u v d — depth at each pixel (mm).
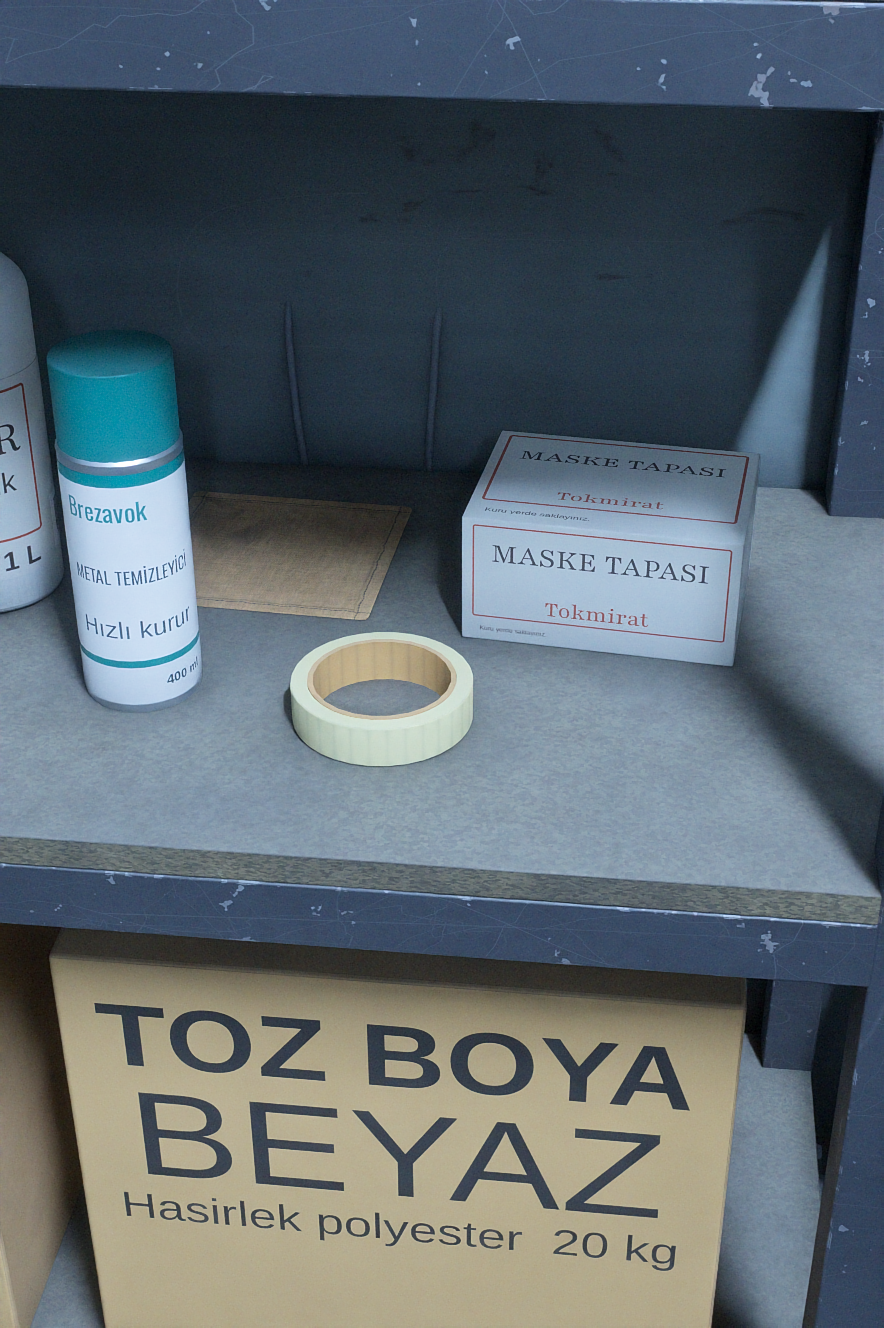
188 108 1171
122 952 1056
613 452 1113
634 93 693
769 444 1247
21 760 976
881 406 1171
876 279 1128
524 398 1250
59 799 946
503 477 1084
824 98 686
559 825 927
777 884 886
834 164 1144
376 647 1033
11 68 715
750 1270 1307
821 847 911
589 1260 1137
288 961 1049
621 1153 1085
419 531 1198
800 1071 1474
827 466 1251
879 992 908
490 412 1258
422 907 913
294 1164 1121
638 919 902
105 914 939
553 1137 1084
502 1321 1176
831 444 1224
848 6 668
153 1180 1143
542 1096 1068
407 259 1207
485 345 1233
